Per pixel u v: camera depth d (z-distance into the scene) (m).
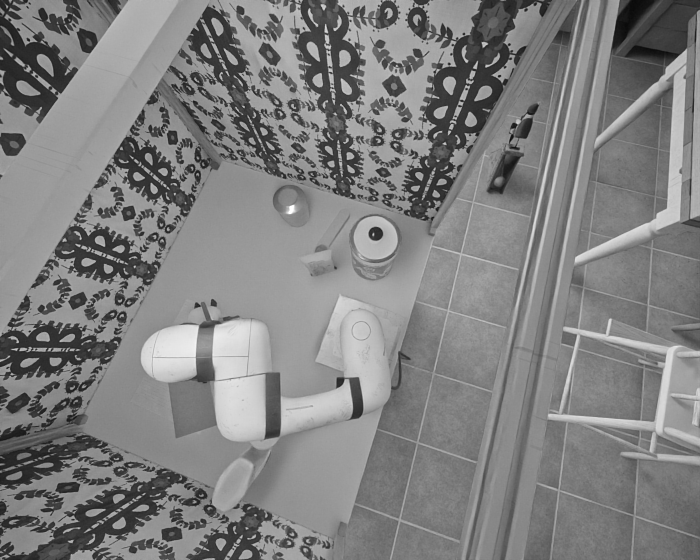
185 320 0.774
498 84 0.403
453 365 1.517
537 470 0.130
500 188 1.756
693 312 1.559
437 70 0.413
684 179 0.932
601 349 1.522
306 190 0.863
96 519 0.487
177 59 0.560
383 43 0.403
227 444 0.699
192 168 0.809
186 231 0.838
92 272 0.629
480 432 1.437
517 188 1.761
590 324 1.555
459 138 0.513
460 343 1.544
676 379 0.957
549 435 1.427
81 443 0.668
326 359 0.730
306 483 0.675
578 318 1.563
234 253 0.819
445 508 1.361
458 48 0.377
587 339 1.536
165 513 0.552
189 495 0.623
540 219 0.167
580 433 1.427
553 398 1.468
